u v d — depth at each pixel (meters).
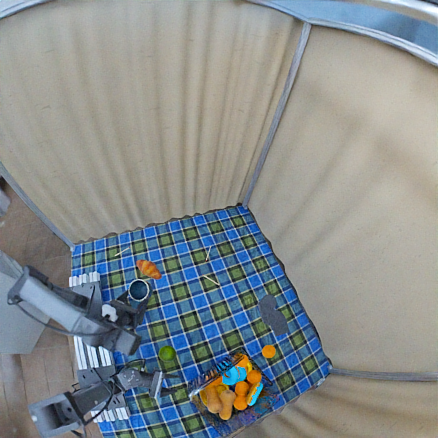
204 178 0.844
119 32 0.278
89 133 0.466
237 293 0.820
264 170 0.890
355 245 0.491
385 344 0.367
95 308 0.646
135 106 0.465
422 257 0.282
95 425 0.687
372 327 0.431
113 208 0.779
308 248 0.718
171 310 0.739
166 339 0.660
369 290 0.450
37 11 0.134
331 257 0.601
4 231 1.465
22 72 0.228
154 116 0.515
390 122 0.297
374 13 0.927
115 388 0.378
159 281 0.811
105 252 0.854
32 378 0.752
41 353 0.911
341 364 0.564
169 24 0.303
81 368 0.487
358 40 0.260
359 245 0.476
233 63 0.448
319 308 0.693
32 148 0.399
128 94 0.428
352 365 0.503
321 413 0.368
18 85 0.243
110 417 0.396
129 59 0.345
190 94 0.502
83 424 0.181
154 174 0.710
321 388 0.533
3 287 0.669
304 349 0.672
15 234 1.481
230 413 0.440
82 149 0.493
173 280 0.823
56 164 0.485
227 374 0.571
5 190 1.829
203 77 0.460
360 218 0.455
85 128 0.449
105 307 0.399
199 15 0.300
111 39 0.284
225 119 0.624
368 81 0.301
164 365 0.593
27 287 0.280
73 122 0.411
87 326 0.317
